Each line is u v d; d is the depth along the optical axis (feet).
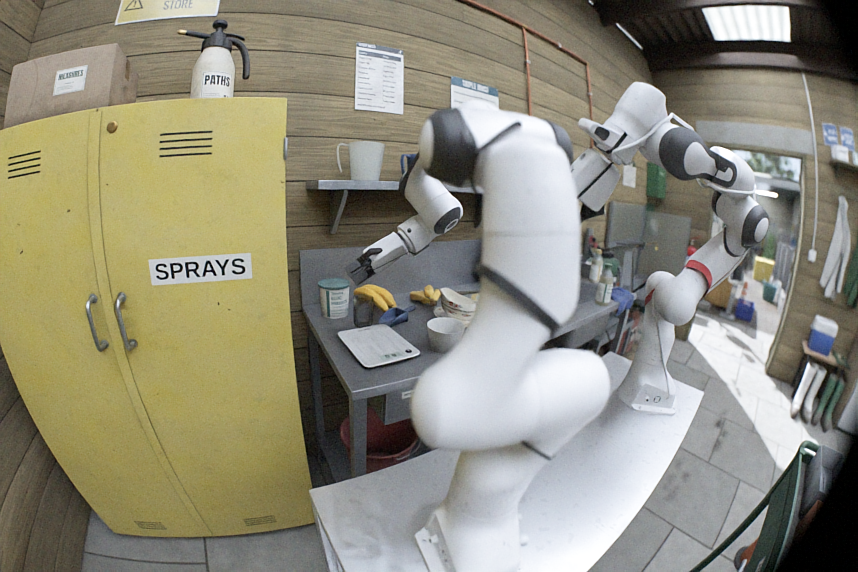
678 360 6.122
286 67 3.340
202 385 2.245
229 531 2.597
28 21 1.488
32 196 1.424
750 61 3.189
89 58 1.561
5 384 1.614
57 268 1.613
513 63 4.611
